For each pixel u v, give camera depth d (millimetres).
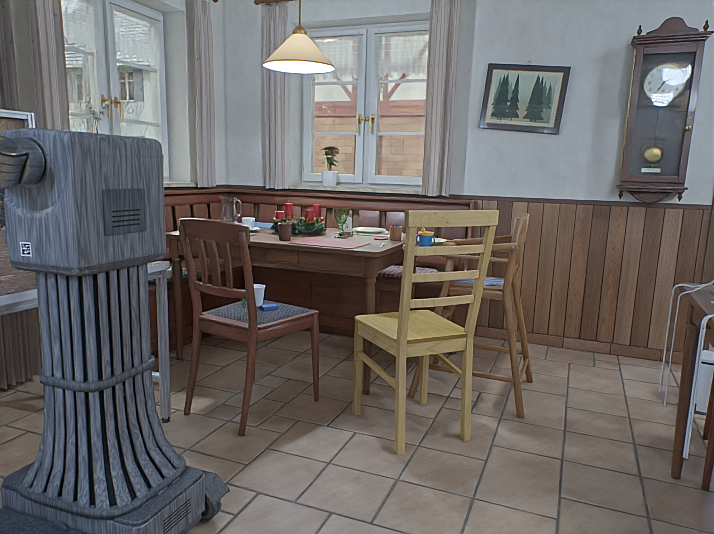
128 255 1512
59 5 2847
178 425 2431
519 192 3634
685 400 2064
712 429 2023
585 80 3392
